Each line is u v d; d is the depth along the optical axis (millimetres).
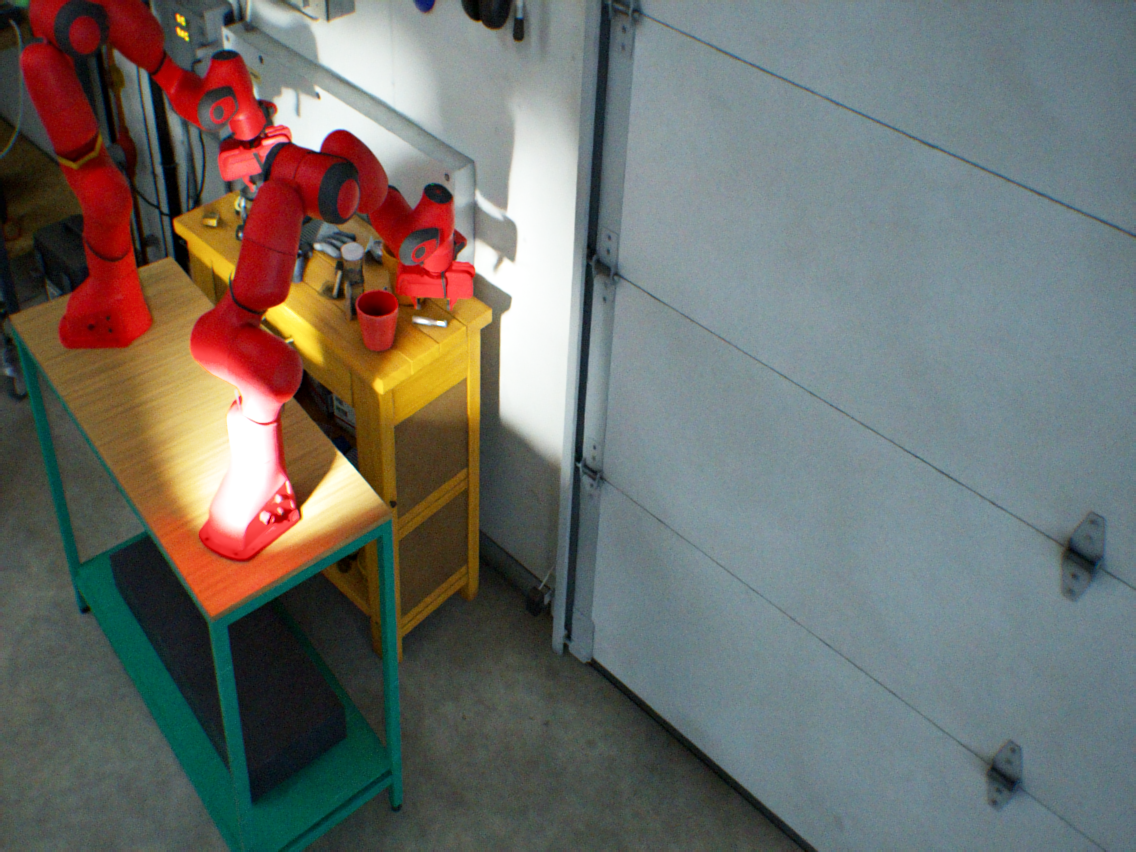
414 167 3141
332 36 3325
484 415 3483
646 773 3237
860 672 2716
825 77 2216
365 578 3445
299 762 2977
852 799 2891
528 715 3347
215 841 3017
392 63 3183
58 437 4047
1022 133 1997
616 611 3287
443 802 3133
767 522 2745
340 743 3056
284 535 2519
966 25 1997
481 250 3208
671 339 2744
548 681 3436
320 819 2907
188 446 2698
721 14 2326
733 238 2505
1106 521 2149
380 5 3130
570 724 3334
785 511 2692
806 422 2550
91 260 2862
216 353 2338
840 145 2245
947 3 2006
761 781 3111
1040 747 2439
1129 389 2030
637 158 2614
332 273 3169
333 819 2922
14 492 3849
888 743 2736
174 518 2535
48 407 4153
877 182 2219
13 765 3140
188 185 4199
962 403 2265
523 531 3562
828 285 2379
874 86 2153
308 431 2762
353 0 3188
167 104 4123
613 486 3097
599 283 2842
